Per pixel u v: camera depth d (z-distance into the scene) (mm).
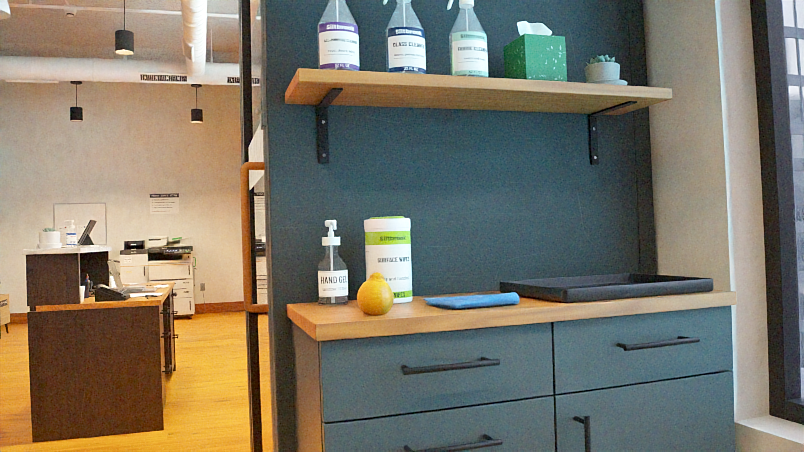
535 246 1689
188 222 9480
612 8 1791
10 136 8772
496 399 1222
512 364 1235
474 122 1647
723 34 1596
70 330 3396
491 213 1653
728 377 1397
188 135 9520
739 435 1549
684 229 1727
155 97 9392
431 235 1600
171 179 9426
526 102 1573
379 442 1149
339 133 1538
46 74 6671
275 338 1476
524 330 1245
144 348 3509
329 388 1125
